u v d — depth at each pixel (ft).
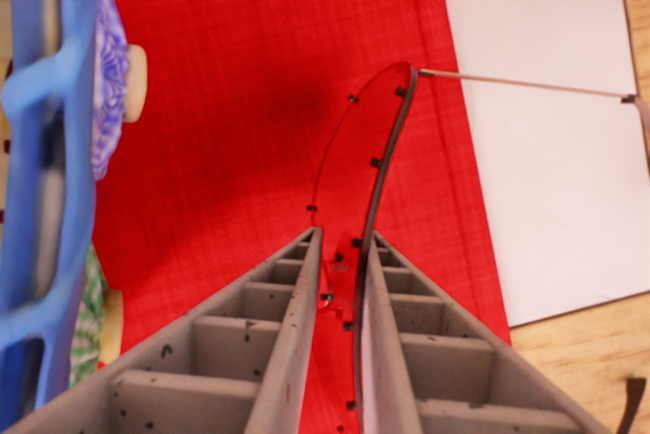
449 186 0.581
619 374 0.636
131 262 0.562
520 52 0.580
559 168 0.599
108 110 0.320
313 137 0.563
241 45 0.545
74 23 0.193
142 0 0.532
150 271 0.565
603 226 0.612
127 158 0.549
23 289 0.200
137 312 0.569
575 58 0.586
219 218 0.564
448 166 0.579
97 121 0.286
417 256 0.588
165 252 0.564
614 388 0.638
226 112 0.552
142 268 0.563
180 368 0.206
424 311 0.255
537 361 0.625
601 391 0.637
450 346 0.201
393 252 0.352
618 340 0.631
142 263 0.563
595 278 0.619
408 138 0.571
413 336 0.208
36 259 0.205
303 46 0.551
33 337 0.202
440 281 0.593
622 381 0.638
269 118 0.556
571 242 0.611
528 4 0.575
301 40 0.550
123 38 0.335
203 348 0.214
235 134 0.555
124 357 0.174
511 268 0.609
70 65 0.191
